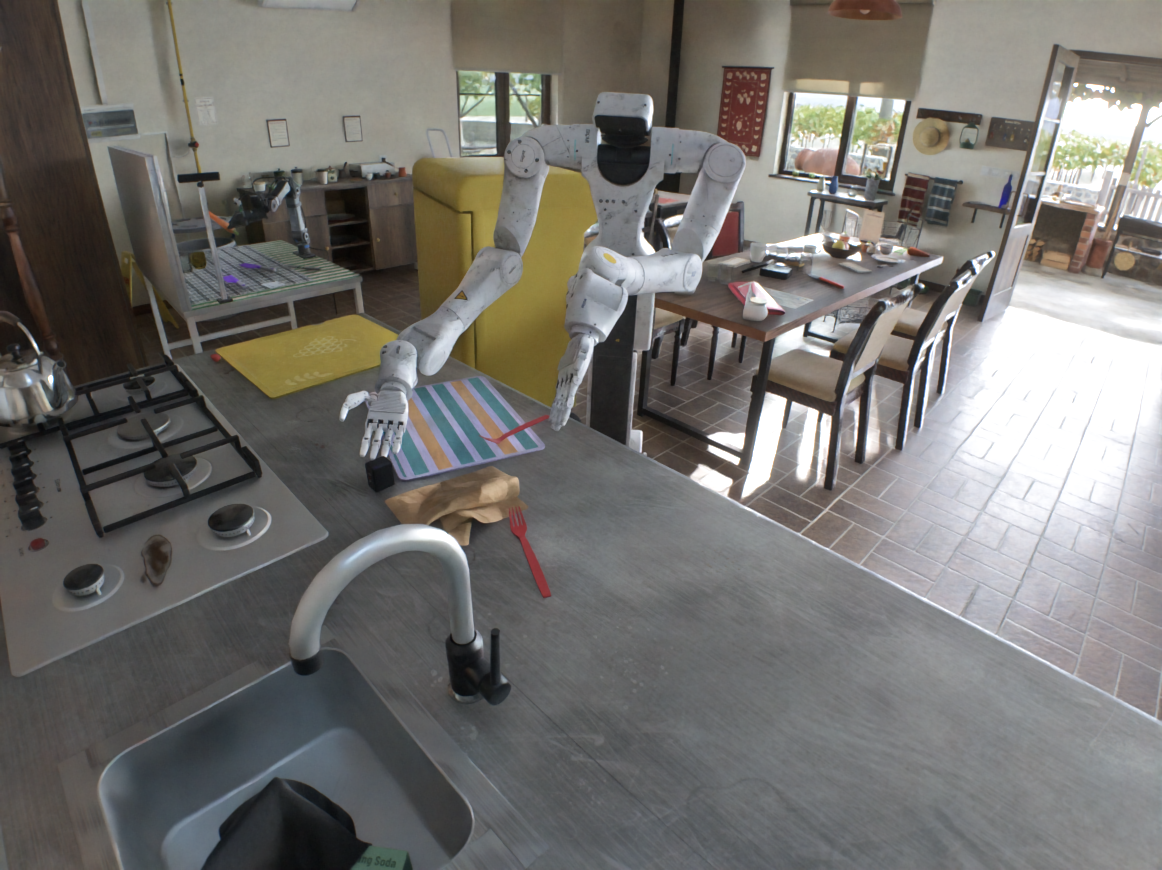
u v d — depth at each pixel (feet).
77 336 8.755
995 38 15.931
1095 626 6.741
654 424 10.926
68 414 4.454
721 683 2.575
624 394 5.622
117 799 2.117
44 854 1.805
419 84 18.759
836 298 9.537
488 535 3.412
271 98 15.969
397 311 16.052
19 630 2.617
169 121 14.485
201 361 5.453
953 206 18.411
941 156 18.158
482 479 3.793
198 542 3.237
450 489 3.722
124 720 2.288
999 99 16.446
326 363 5.407
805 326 15.039
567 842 1.985
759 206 23.304
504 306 8.554
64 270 8.323
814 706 2.471
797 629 2.846
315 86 16.644
